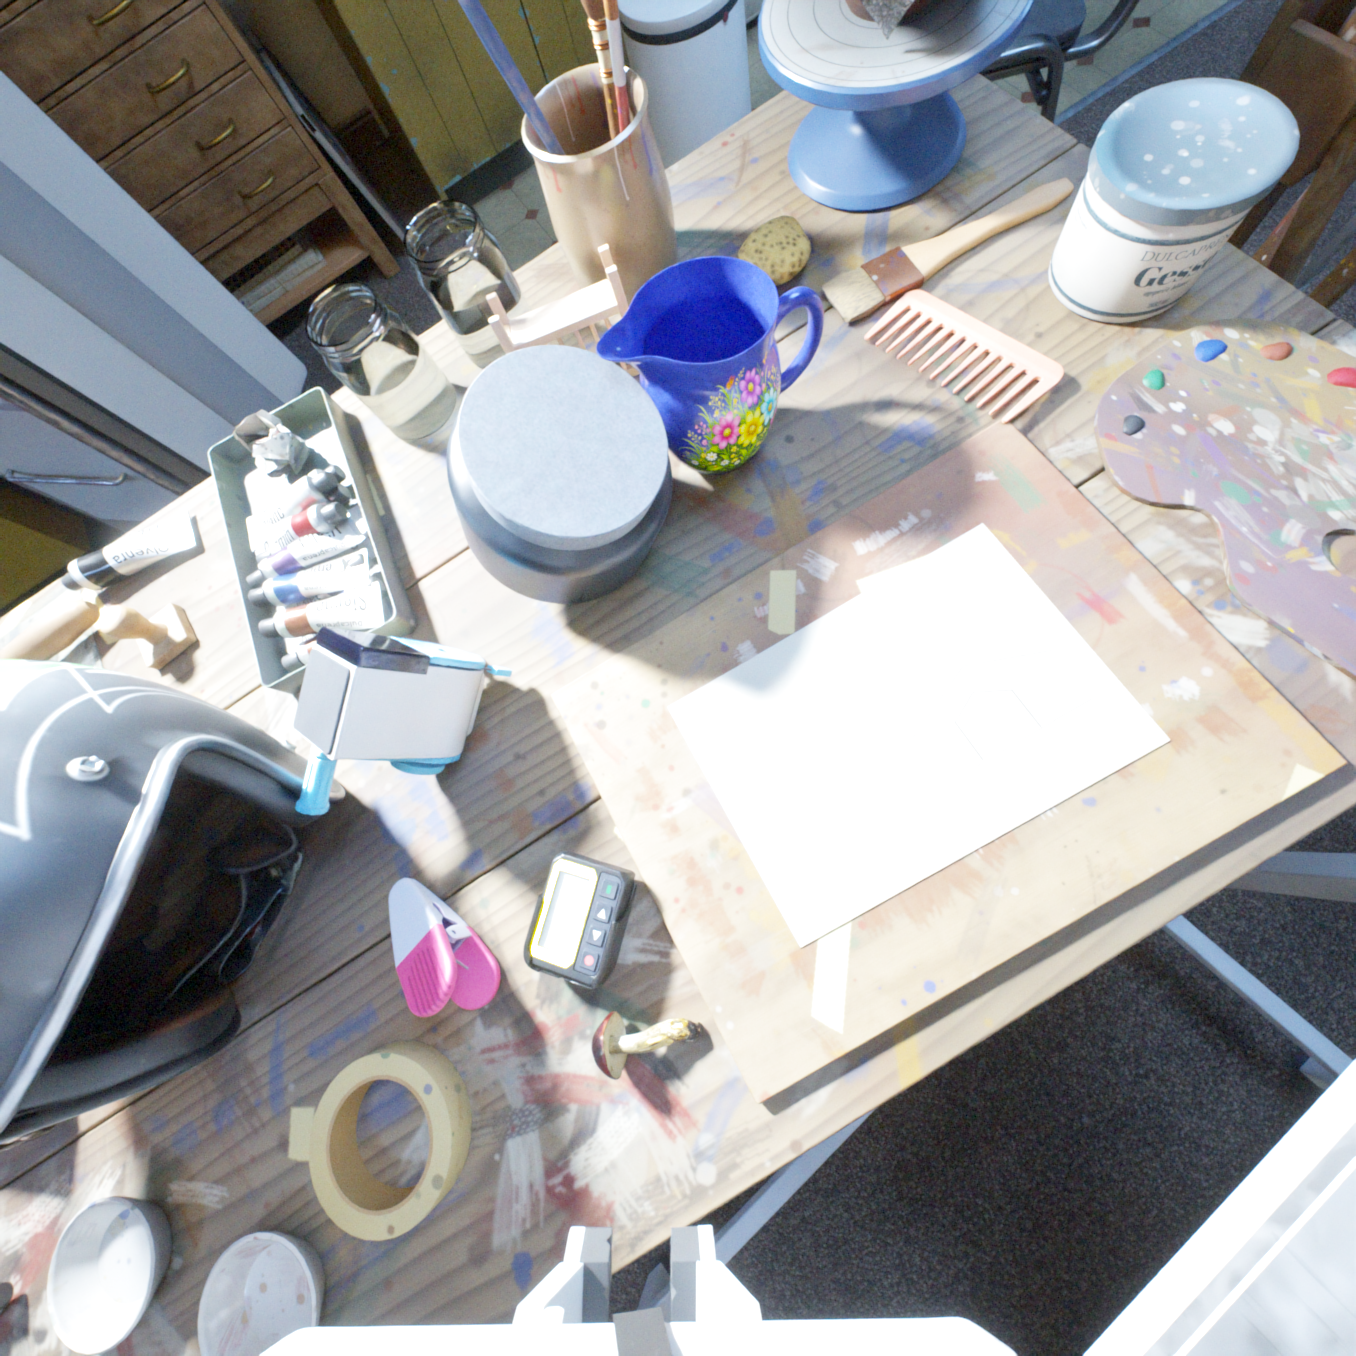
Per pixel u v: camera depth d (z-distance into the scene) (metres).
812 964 0.358
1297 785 0.334
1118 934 0.340
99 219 0.903
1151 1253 0.853
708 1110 0.356
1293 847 0.947
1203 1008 0.915
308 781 0.375
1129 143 0.373
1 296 0.807
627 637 0.449
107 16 1.091
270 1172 0.396
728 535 0.455
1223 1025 0.905
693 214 0.549
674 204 0.557
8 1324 0.403
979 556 0.403
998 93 0.517
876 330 0.471
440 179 1.591
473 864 0.425
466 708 0.415
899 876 0.360
